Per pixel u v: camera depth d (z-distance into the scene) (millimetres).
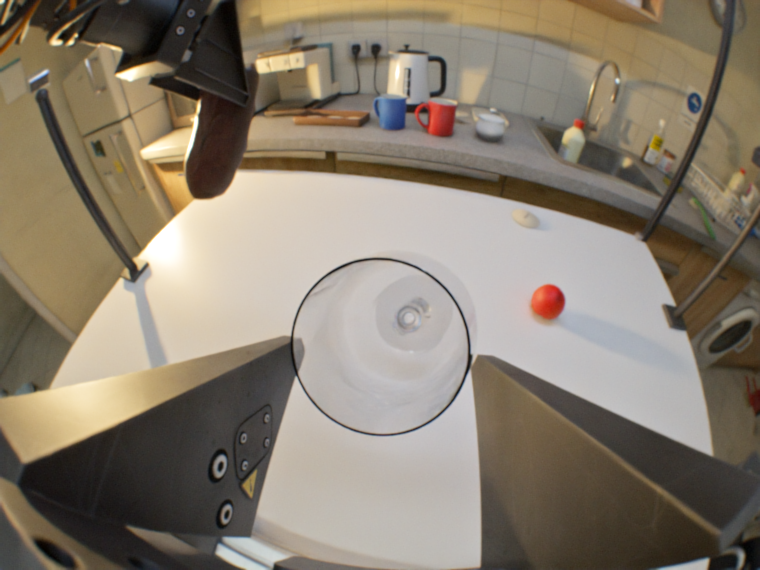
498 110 977
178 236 554
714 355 796
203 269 481
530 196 699
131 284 457
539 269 473
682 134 665
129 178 899
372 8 788
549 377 336
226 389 52
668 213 523
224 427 50
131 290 446
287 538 213
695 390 269
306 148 733
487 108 982
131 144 827
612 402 296
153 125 903
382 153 695
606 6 409
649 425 257
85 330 374
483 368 90
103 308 413
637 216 601
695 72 426
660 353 333
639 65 579
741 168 494
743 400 708
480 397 87
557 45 695
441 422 308
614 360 340
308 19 857
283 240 529
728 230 525
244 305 425
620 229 656
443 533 218
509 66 838
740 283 512
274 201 624
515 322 399
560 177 591
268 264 486
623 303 413
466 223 560
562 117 912
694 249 563
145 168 944
